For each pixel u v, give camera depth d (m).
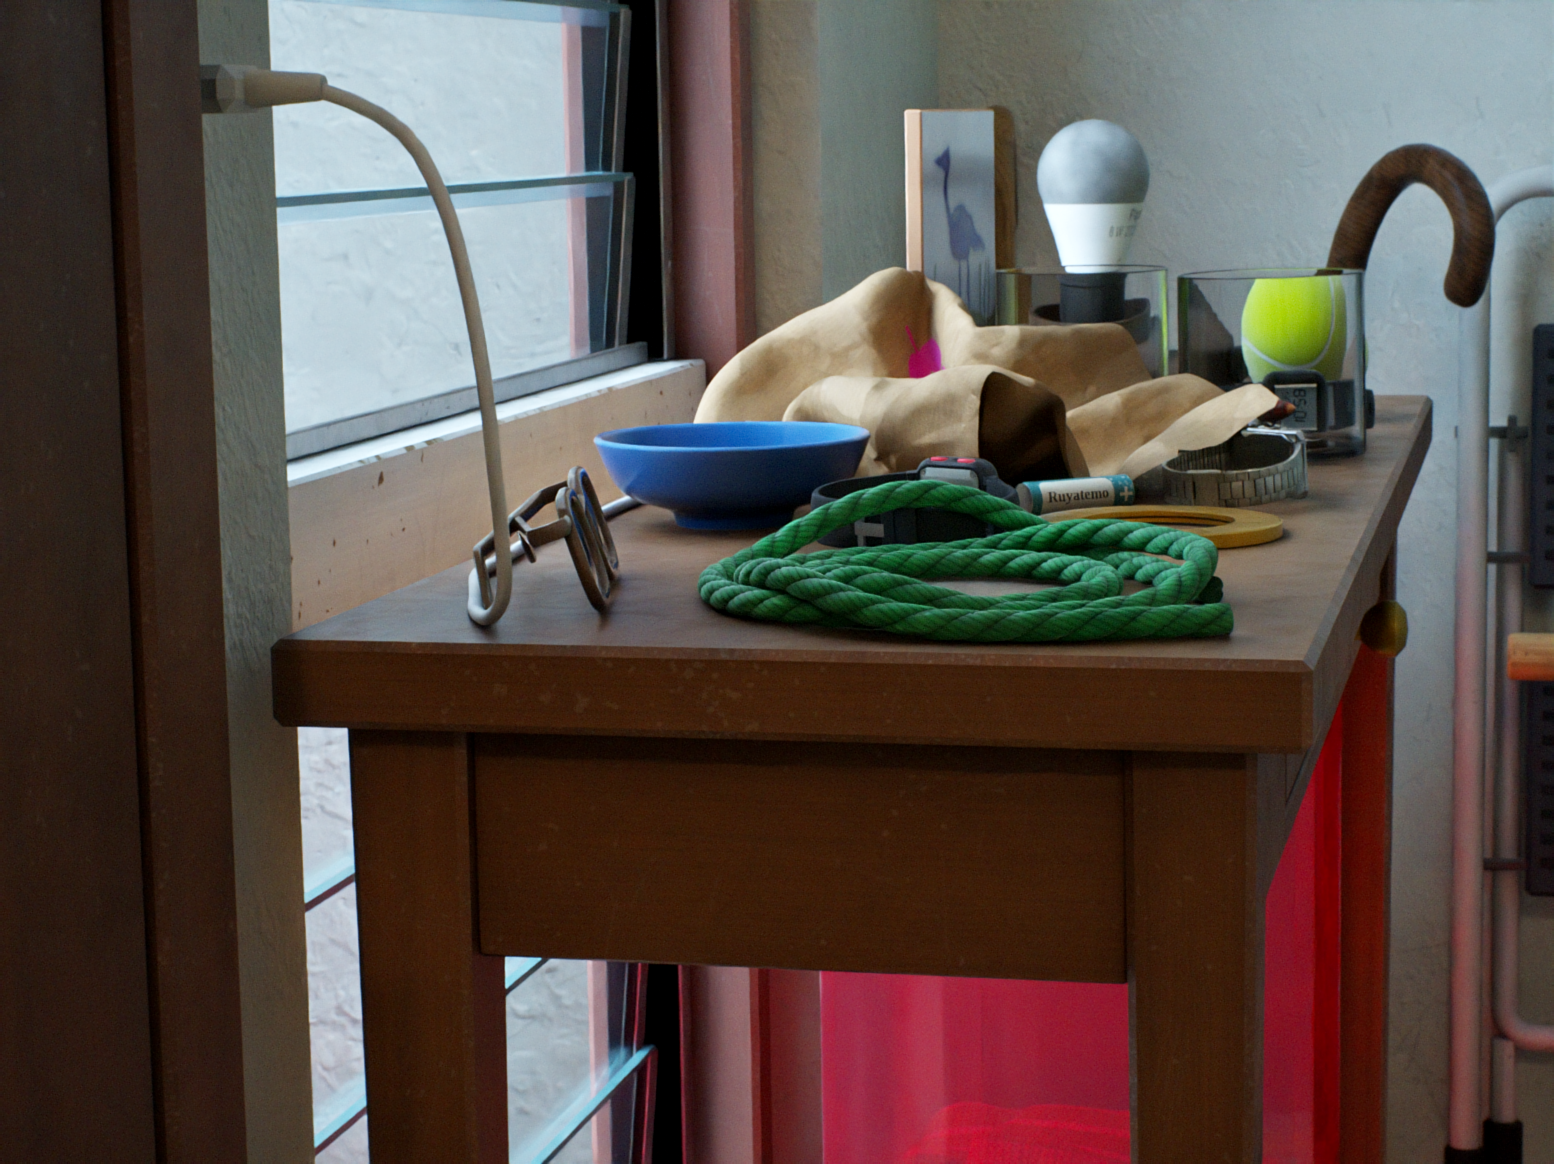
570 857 1.021
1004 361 1.383
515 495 1.441
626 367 1.709
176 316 0.856
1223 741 0.940
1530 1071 2.159
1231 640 0.972
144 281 0.836
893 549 1.121
